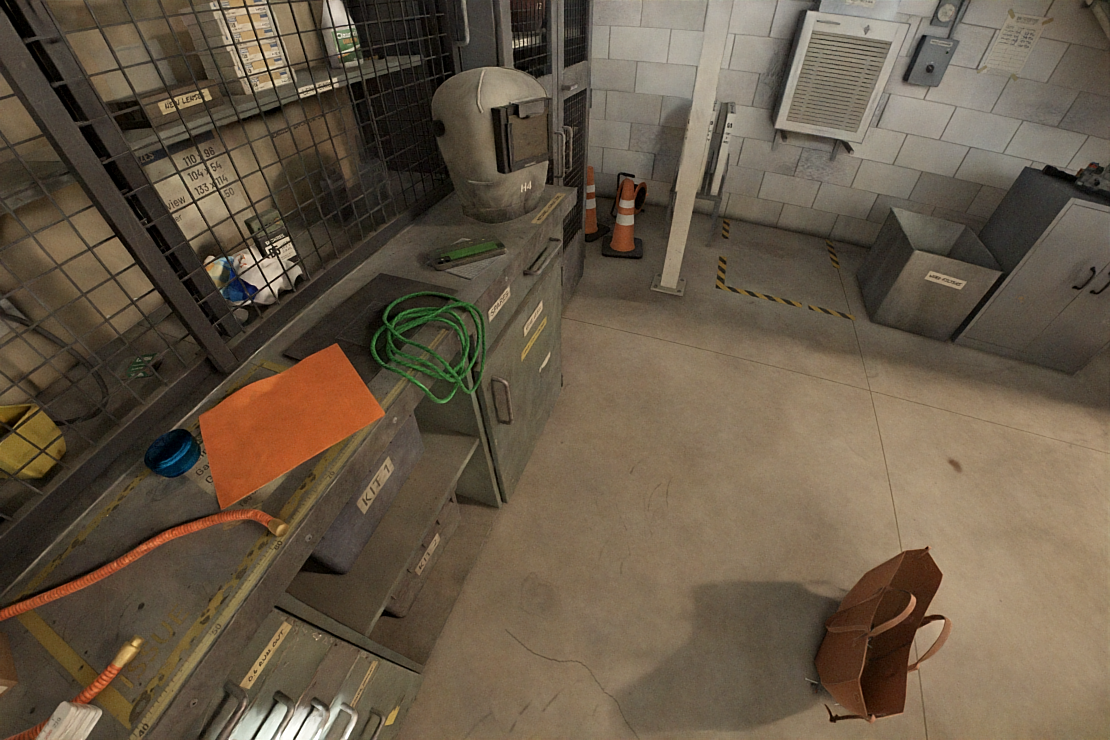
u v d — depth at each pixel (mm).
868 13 1798
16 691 304
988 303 1839
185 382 557
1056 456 1531
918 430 1649
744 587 1241
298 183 989
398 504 916
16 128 474
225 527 433
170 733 312
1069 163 1969
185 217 753
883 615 1109
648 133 2817
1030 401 1758
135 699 311
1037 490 1422
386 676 780
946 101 2036
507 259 825
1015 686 983
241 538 426
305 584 785
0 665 304
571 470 1551
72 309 608
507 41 922
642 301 2281
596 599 1231
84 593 372
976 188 2266
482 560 1317
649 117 2736
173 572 395
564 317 2183
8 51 277
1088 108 1771
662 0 2208
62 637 341
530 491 1492
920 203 2463
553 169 1451
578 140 1748
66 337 608
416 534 867
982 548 1277
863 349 2017
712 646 1127
